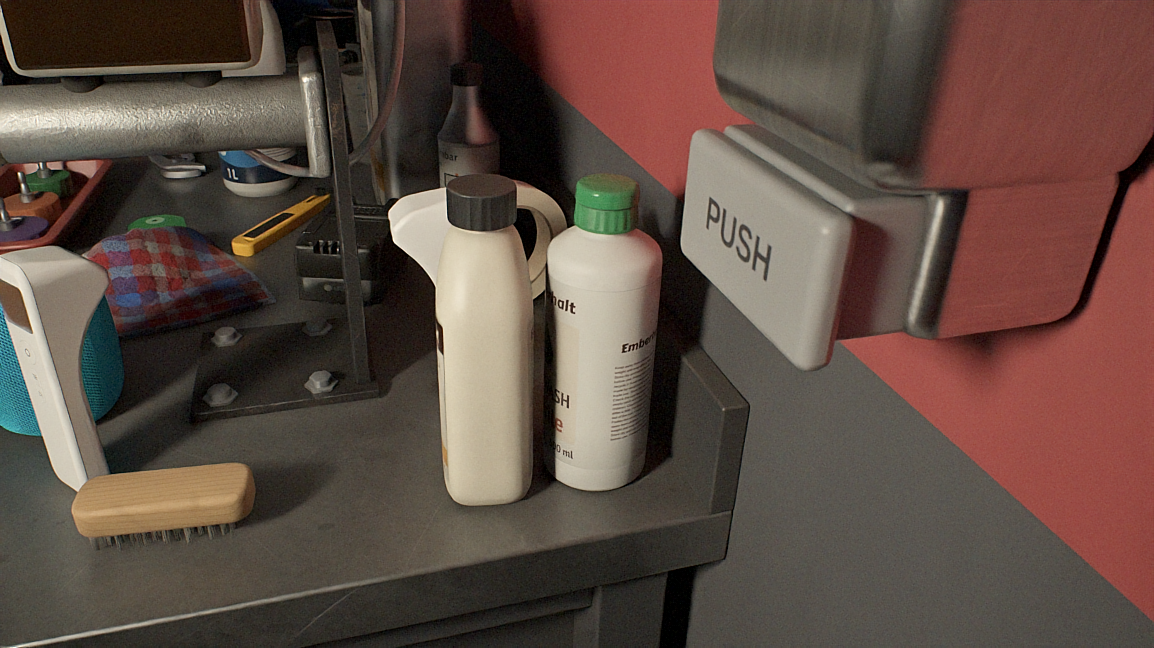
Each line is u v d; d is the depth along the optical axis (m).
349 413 0.608
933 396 0.339
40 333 0.463
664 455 0.578
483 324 0.462
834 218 0.221
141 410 0.602
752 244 0.257
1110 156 0.224
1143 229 0.242
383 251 0.727
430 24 0.836
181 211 0.932
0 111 0.502
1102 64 0.207
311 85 0.524
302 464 0.556
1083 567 0.276
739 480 0.519
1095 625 0.274
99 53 0.484
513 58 0.957
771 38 0.244
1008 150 0.211
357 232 0.741
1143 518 0.253
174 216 0.916
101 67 0.489
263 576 0.469
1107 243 0.255
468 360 0.470
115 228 0.885
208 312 0.724
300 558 0.482
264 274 0.801
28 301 0.453
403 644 0.541
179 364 0.657
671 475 0.559
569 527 0.512
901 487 0.365
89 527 0.464
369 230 0.746
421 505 0.525
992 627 0.321
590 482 0.535
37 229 0.813
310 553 0.486
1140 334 0.247
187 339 0.691
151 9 0.482
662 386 0.577
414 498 0.531
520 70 0.932
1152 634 0.254
